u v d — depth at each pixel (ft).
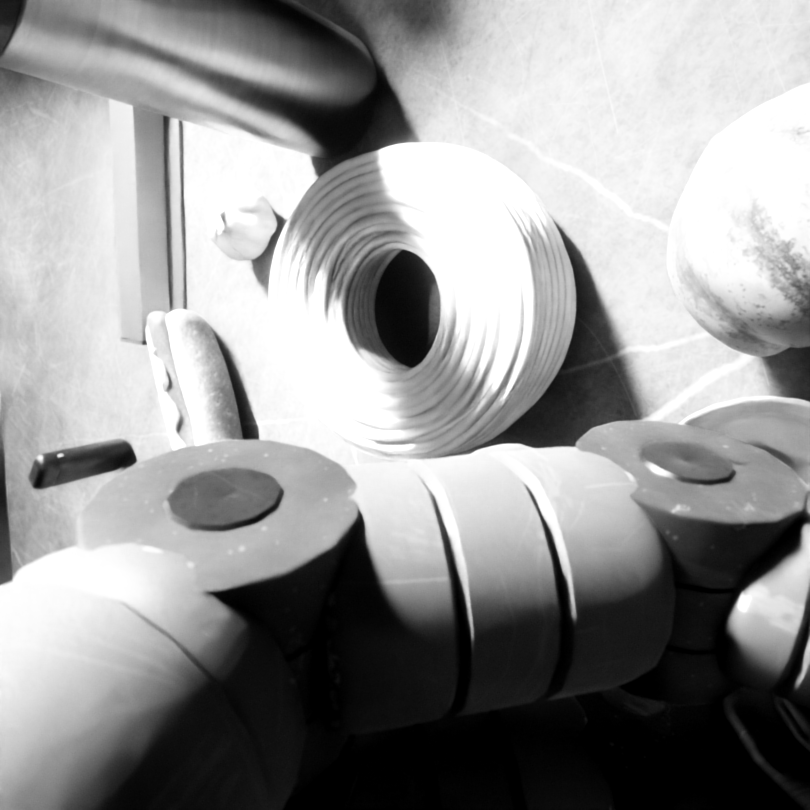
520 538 0.202
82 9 0.740
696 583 0.215
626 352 1.012
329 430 1.419
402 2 1.147
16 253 2.141
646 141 0.947
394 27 1.165
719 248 0.671
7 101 2.020
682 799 0.259
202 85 0.916
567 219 1.034
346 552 0.190
